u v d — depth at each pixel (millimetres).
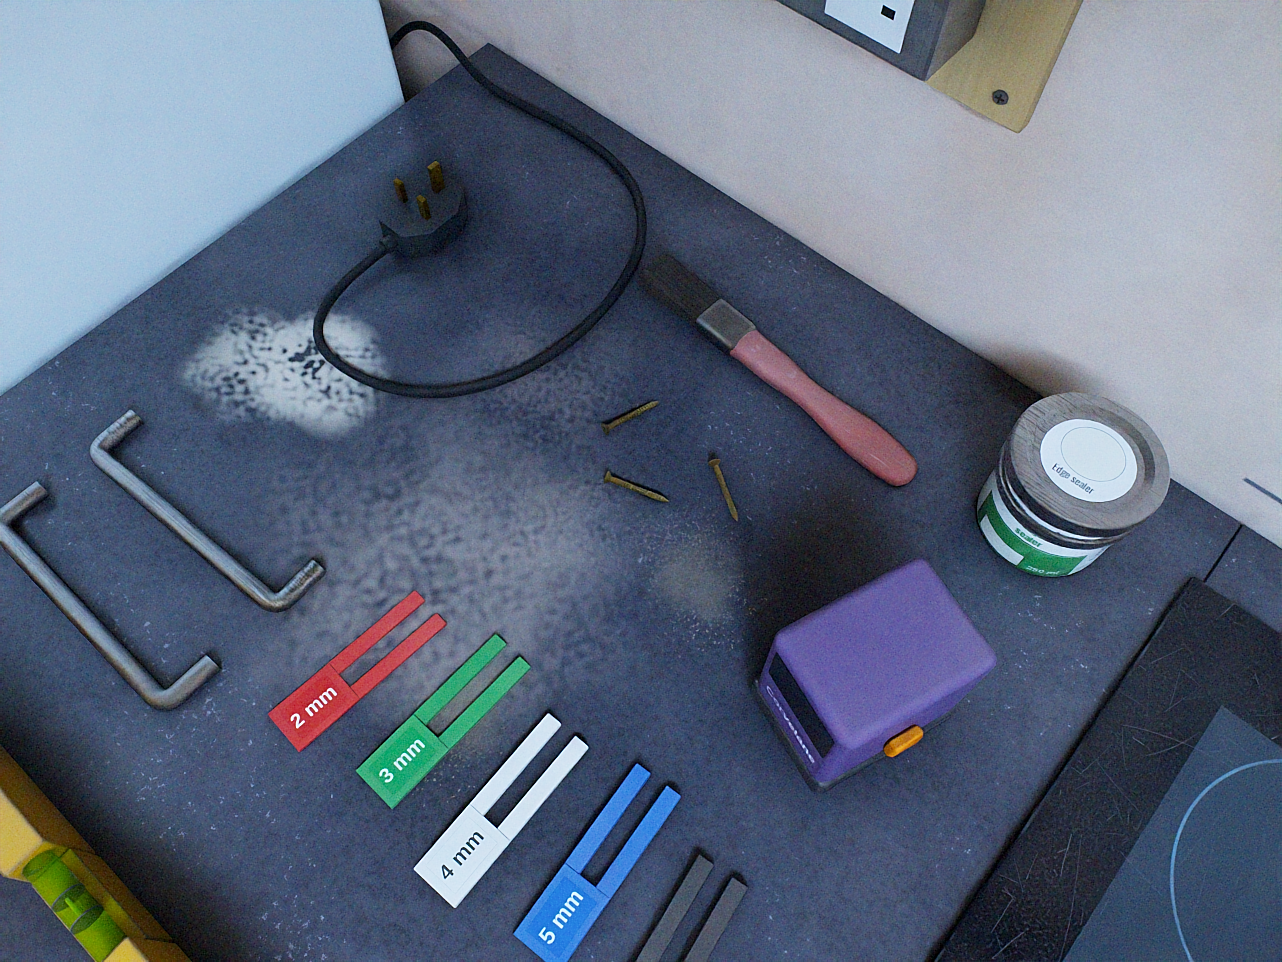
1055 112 491
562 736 532
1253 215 459
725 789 519
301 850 506
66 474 605
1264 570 575
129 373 639
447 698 539
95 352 646
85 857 484
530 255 682
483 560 579
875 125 575
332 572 575
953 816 513
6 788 476
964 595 568
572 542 584
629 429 619
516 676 544
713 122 669
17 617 563
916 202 594
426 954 484
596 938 487
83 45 567
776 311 660
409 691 543
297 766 525
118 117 610
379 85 756
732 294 667
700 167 711
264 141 705
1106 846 500
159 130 636
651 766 525
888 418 622
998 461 547
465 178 715
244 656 553
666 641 556
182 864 503
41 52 552
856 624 461
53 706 540
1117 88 461
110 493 599
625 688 544
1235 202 460
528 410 625
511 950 485
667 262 659
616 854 505
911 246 622
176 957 468
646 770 519
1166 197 482
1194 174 464
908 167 580
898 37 452
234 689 544
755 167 671
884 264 650
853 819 512
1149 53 440
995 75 484
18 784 496
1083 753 521
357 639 555
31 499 588
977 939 481
